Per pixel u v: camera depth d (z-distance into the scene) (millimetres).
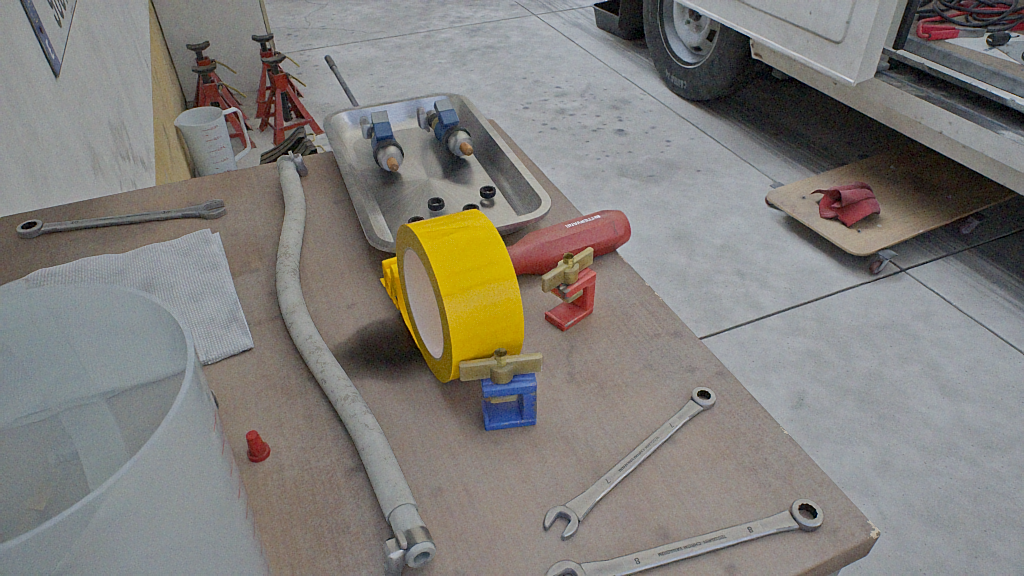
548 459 357
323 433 372
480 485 345
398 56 3096
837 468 1341
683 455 358
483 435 370
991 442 1386
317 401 390
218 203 551
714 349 1604
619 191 2161
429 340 399
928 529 1237
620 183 2200
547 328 436
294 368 411
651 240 1951
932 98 1698
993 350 1590
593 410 383
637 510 333
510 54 3098
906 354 1583
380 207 537
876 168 2103
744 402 386
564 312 440
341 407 369
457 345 343
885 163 2127
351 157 596
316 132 2493
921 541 1219
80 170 854
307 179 586
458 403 388
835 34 1749
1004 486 1305
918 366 1553
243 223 535
